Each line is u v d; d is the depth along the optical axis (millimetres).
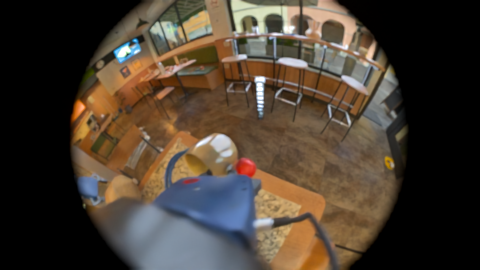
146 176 394
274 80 1694
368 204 560
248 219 57
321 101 1537
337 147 1074
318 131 1261
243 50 3971
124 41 1523
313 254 297
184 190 88
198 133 1539
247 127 1467
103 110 2565
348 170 875
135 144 643
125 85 2446
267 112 1583
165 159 435
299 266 274
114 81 1980
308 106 1560
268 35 955
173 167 399
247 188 96
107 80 1713
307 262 276
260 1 1635
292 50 2970
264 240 224
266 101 1740
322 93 1347
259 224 65
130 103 2929
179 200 69
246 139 1358
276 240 217
